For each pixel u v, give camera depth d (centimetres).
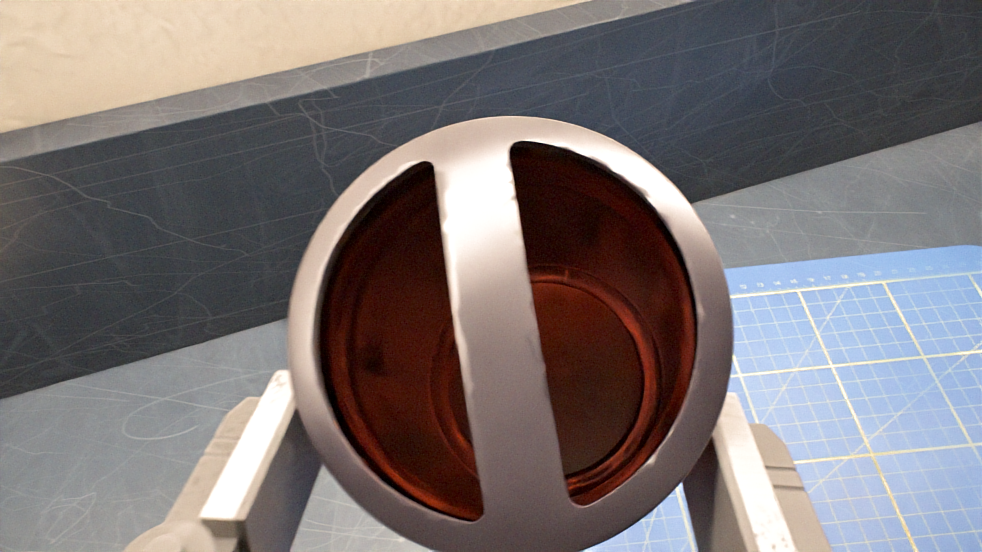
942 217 44.3
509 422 10.9
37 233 31.1
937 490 34.2
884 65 40.8
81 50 27.4
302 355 12.1
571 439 21.9
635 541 33.3
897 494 34.2
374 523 34.4
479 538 11.0
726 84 37.7
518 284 11.3
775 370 38.2
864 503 34.0
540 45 31.7
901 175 46.5
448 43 31.3
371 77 30.2
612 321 22.5
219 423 37.8
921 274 41.5
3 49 26.5
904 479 34.6
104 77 28.5
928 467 34.9
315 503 35.1
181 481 36.0
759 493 10.5
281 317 41.2
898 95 43.5
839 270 41.9
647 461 10.8
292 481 12.2
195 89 30.2
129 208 31.6
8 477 36.5
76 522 35.0
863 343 39.0
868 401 37.0
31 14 25.8
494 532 10.9
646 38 33.4
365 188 12.6
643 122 38.0
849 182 46.3
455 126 12.8
